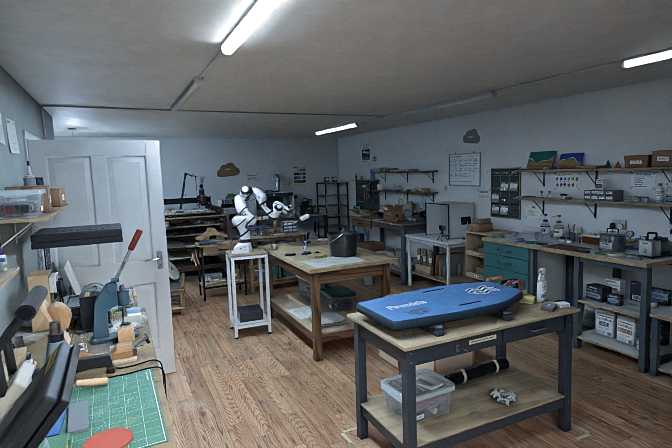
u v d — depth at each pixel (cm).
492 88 421.2
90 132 715.4
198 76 327.4
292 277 678.3
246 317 485.2
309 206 947.6
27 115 363.5
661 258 382.4
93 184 363.0
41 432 78.1
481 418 270.5
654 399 335.7
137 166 375.6
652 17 232.1
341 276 419.9
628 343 402.5
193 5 192.3
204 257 825.8
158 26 218.1
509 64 323.9
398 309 262.4
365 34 239.7
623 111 436.6
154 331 392.8
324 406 336.5
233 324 484.9
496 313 275.8
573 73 357.8
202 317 555.0
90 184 363.0
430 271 634.9
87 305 241.6
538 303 302.0
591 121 465.3
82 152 357.8
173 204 851.5
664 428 299.9
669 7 218.3
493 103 523.0
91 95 395.6
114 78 329.8
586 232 479.2
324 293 488.9
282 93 409.5
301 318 459.8
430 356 245.6
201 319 547.5
